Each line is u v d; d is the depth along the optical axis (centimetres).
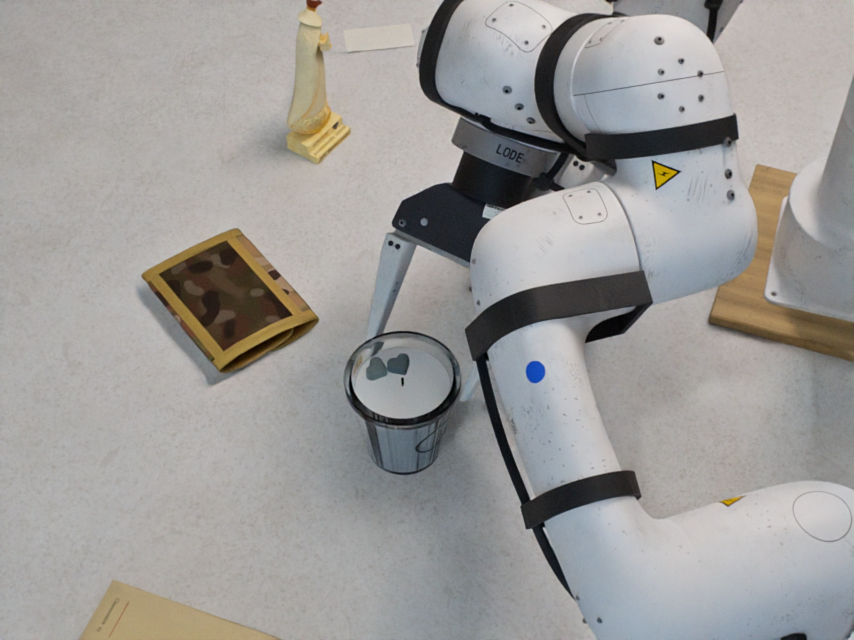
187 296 121.9
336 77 142.5
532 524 79.3
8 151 135.9
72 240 128.8
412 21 147.8
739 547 75.5
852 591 76.9
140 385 118.7
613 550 74.6
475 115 100.3
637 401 117.6
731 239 81.4
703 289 83.7
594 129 84.6
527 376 77.6
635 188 81.2
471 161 104.0
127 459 114.1
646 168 80.7
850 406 117.2
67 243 128.6
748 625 75.3
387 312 110.4
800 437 115.3
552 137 94.4
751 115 138.9
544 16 90.7
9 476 113.1
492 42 90.0
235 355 117.6
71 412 117.0
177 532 109.9
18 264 127.0
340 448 114.7
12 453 114.5
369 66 143.5
